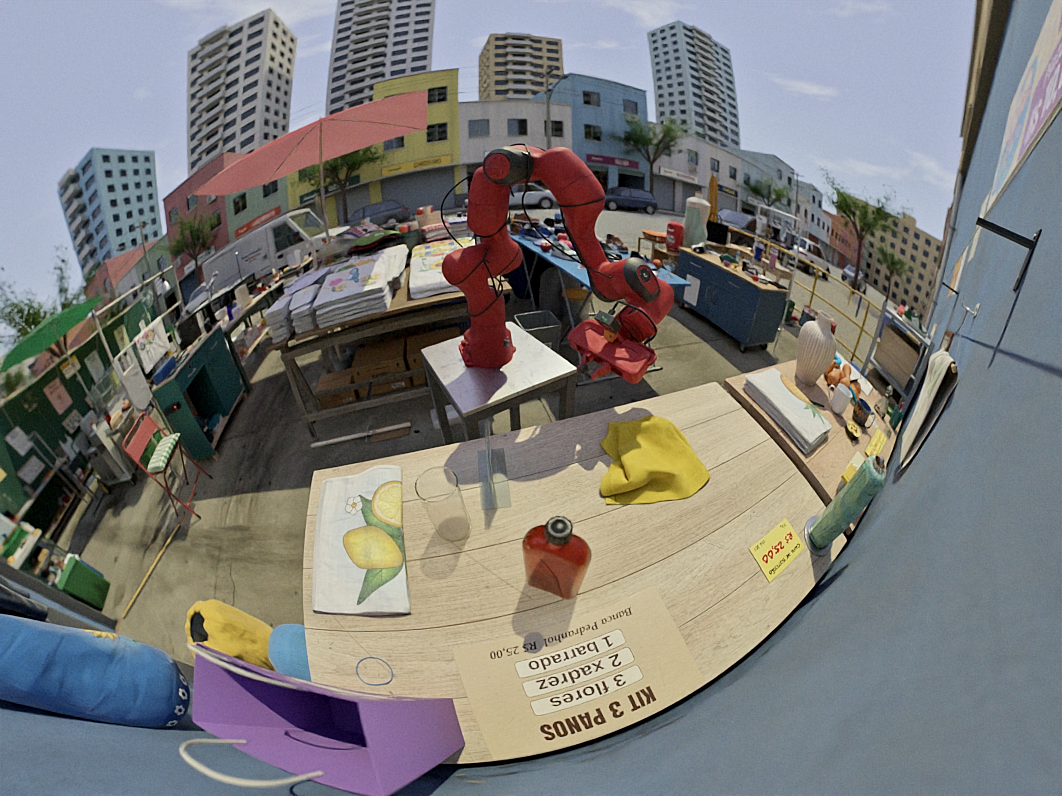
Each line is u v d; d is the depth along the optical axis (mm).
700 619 387
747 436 723
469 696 307
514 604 450
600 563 505
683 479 614
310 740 99
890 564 126
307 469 1581
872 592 125
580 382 2165
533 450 724
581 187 562
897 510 218
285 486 1460
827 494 527
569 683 329
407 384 2191
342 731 184
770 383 833
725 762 60
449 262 786
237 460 1568
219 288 4260
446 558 516
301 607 908
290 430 1848
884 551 172
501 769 199
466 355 1080
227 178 984
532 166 553
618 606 434
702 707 224
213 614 388
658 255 3412
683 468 652
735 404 828
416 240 2219
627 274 649
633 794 69
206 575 791
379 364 2029
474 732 250
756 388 832
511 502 616
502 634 405
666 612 411
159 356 1029
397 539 526
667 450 690
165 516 934
